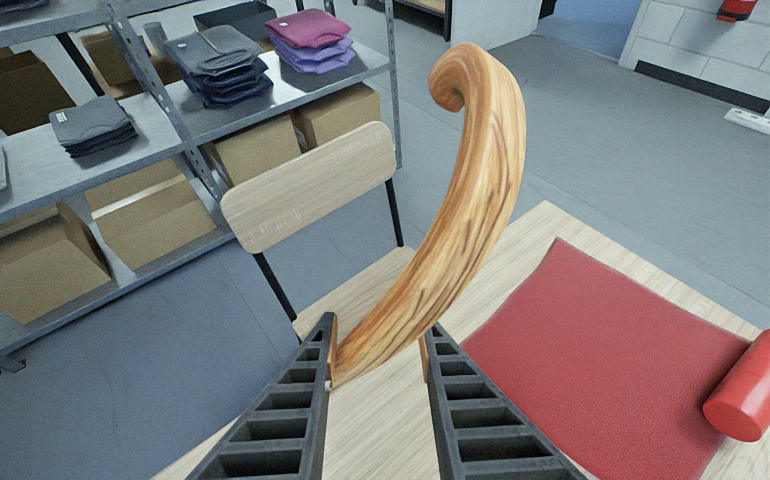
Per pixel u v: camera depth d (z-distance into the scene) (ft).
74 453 3.803
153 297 5.038
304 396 0.398
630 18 10.711
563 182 6.189
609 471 1.403
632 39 8.319
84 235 4.851
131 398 4.148
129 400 4.134
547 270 2.027
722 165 6.287
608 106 7.670
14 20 3.006
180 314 4.840
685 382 1.605
